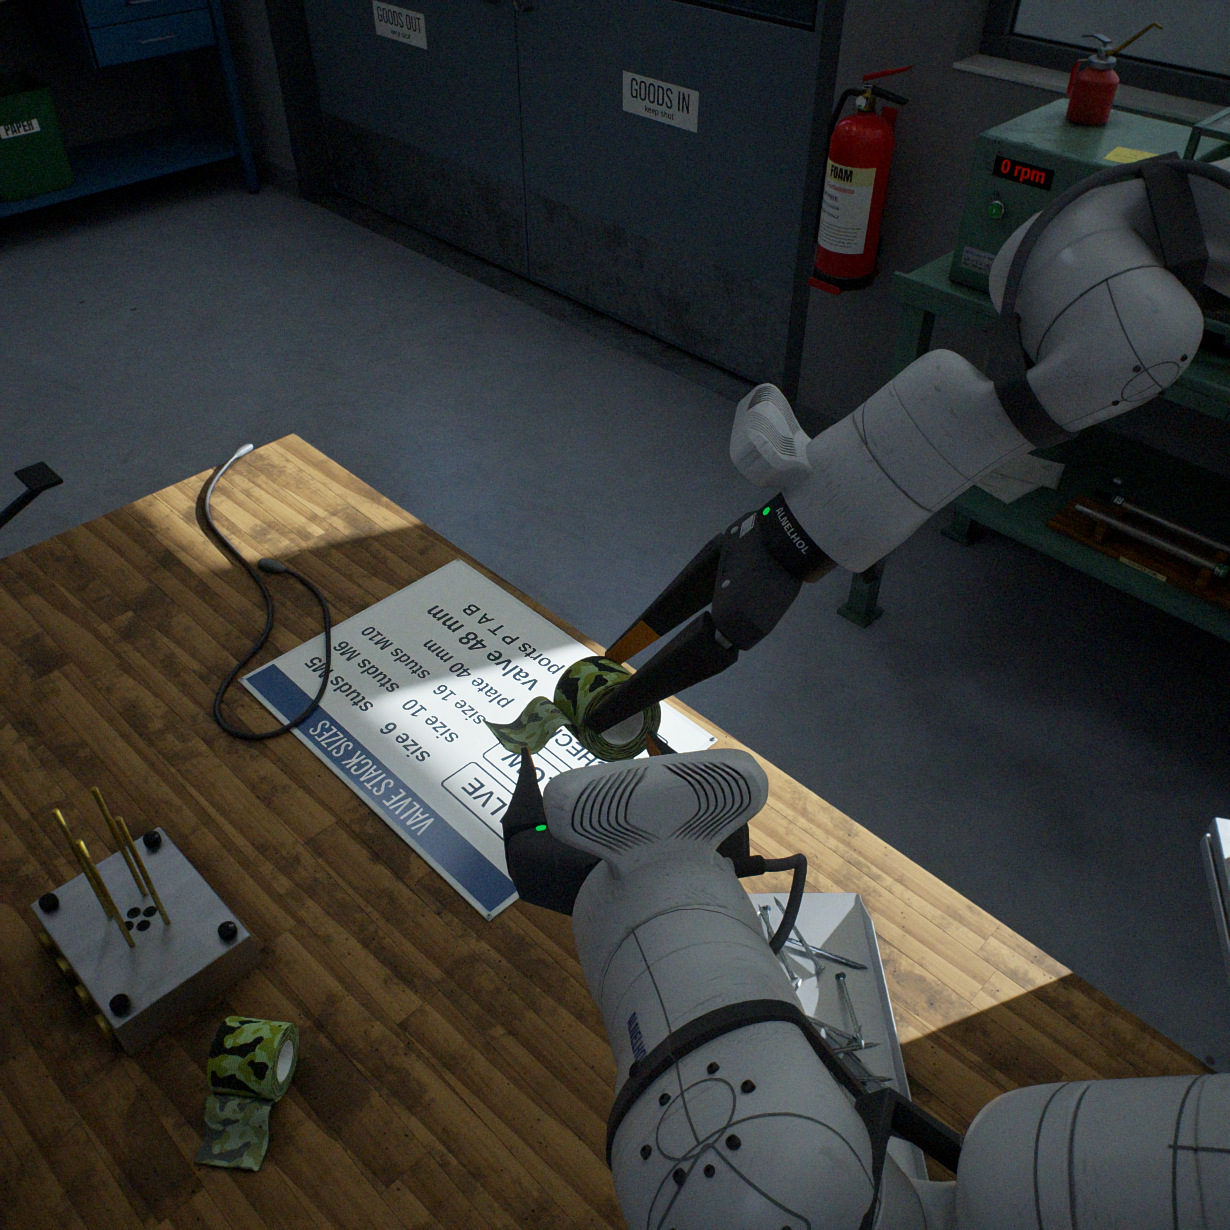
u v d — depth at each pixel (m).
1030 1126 0.254
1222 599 1.979
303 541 1.398
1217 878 0.991
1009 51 2.377
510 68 3.556
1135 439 2.477
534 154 3.665
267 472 1.517
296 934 0.964
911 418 0.545
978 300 1.960
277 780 1.098
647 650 2.507
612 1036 0.387
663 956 0.385
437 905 0.987
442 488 3.000
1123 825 2.130
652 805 0.431
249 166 4.599
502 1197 0.799
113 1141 0.828
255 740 1.138
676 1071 0.317
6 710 1.170
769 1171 0.271
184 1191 0.801
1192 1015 1.830
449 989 0.924
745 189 3.101
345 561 1.367
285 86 4.332
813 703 2.379
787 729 2.321
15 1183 0.805
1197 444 2.381
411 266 4.112
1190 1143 0.229
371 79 4.120
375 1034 0.894
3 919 0.975
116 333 3.693
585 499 2.962
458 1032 0.895
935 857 2.072
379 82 4.093
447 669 1.216
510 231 3.944
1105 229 0.506
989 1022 0.903
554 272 3.874
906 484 0.555
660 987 0.371
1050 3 2.298
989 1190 0.248
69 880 1.006
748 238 3.176
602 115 3.362
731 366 3.463
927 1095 0.857
